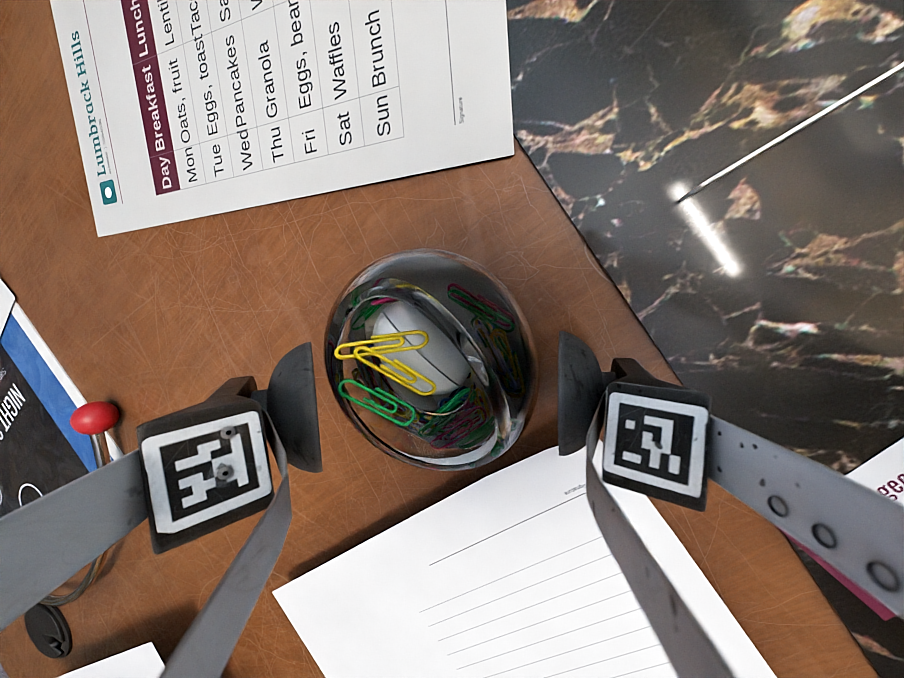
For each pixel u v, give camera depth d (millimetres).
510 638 155
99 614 279
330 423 187
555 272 144
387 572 170
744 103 117
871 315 115
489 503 149
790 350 122
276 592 194
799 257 118
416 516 161
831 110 99
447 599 162
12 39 217
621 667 142
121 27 189
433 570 162
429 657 170
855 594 126
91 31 196
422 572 164
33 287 245
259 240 184
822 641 134
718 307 127
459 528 155
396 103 150
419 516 160
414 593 167
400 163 154
